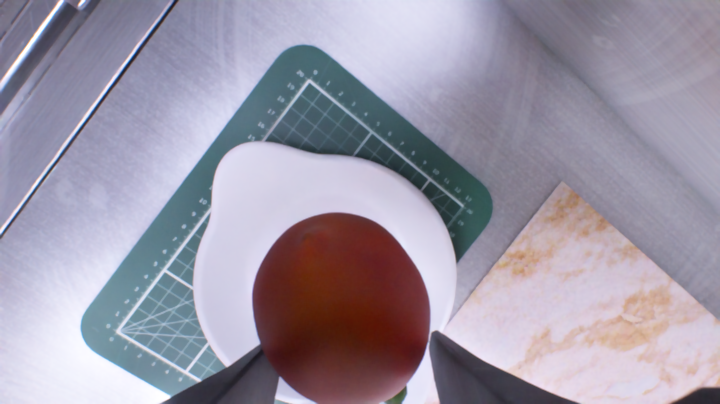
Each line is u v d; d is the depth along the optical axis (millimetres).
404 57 240
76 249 230
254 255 237
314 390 102
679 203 280
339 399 103
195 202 233
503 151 257
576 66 248
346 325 93
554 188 266
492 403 84
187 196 232
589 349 286
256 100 230
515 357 279
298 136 236
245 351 230
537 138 259
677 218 282
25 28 222
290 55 229
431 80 244
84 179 225
